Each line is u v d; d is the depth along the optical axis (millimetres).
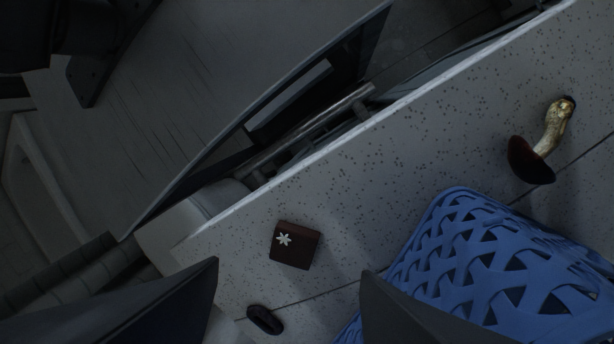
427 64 854
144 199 251
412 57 857
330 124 993
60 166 868
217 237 181
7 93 885
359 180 148
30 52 105
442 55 832
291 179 155
